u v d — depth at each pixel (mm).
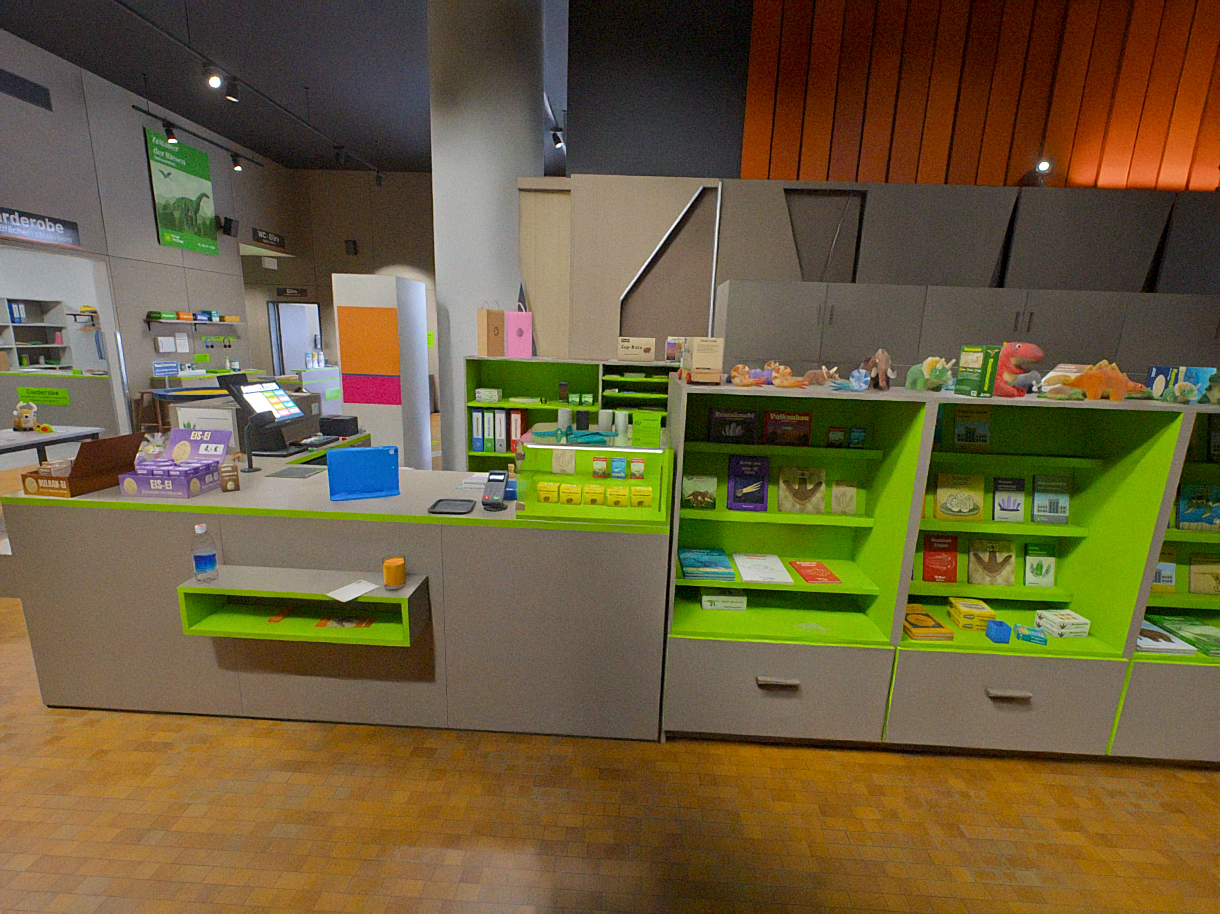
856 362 3792
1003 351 2066
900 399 1976
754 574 2348
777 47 4247
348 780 2070
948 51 4221
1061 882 1772
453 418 4719
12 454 6742
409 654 2268
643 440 2510
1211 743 2192
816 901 1683
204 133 8469
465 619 2225
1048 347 3724
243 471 2664
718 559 2454
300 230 10758
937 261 4213
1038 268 4196
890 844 1885
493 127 4195
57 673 2352
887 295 3693
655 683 2254
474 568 2177
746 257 4259
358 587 2056
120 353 7241
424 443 4954
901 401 2159
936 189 4108
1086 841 1924
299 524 2166
